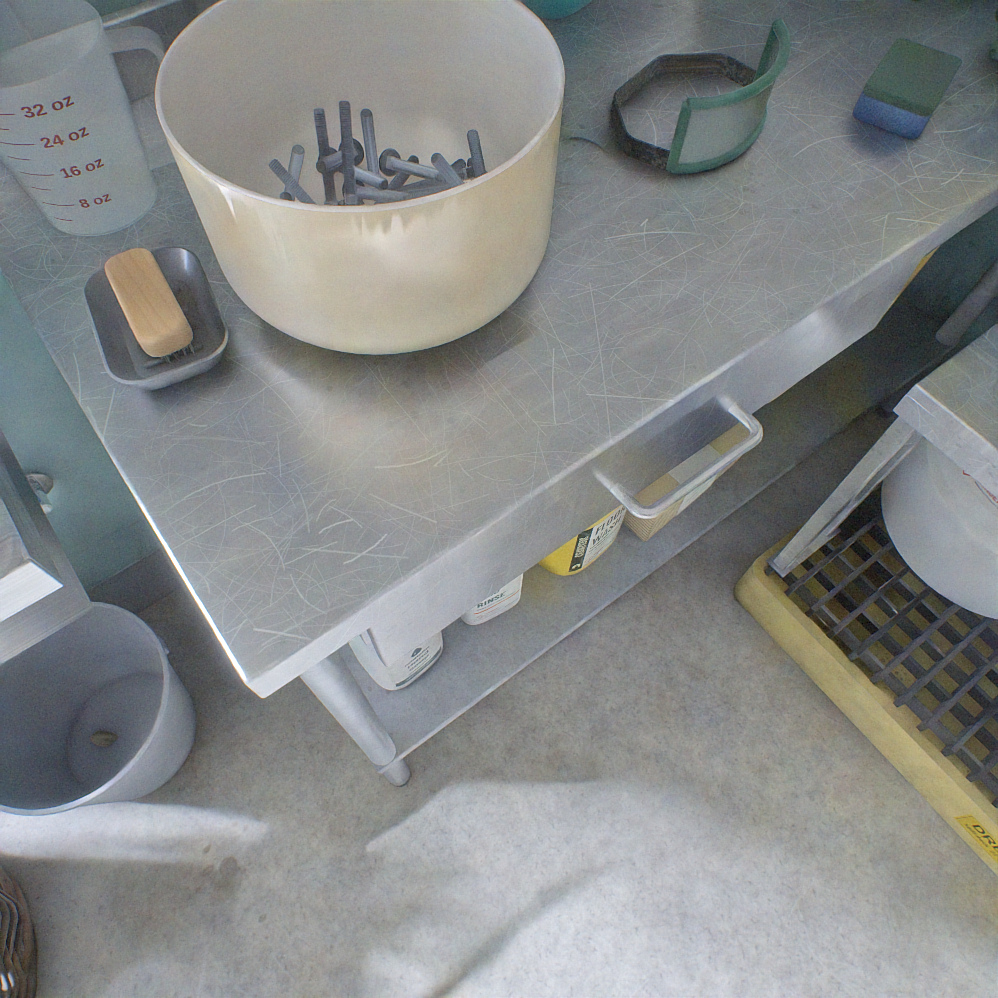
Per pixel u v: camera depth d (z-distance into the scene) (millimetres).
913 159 667
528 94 534
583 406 535
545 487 505
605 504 635
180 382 540
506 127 580
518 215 459
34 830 1183
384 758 967
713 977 1100
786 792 1224
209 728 1261
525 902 1144
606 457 535
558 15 756
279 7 520
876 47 748
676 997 1088
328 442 518
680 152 632
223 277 589
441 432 523
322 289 455
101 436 518
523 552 593
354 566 474
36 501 628
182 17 664
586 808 1209
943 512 1139
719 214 630
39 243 605
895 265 630
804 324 594
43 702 1188
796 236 619
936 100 657
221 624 455
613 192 642
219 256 496
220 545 480
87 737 1248
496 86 559
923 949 1120
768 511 1471
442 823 1195
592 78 718
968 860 1179
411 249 430
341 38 556
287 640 450
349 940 1117
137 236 610
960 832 1184
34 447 940
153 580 1309
